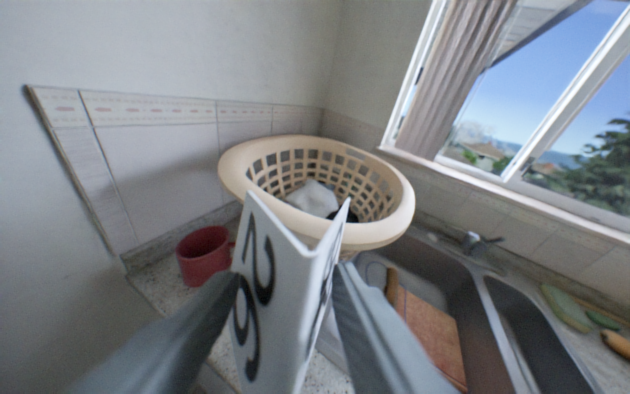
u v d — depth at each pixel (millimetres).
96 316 297
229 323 91
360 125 697
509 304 555
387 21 560
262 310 66
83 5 185
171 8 242
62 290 249
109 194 251
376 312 58
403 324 54
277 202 244
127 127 242
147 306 372
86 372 315
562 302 497
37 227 210
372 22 577
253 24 351
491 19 461
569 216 548
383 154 682
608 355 422
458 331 487
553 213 530
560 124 550
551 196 616
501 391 329
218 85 335
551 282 590
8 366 231
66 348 277
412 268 658
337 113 720
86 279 268
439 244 626
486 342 399
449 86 558
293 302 53
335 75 681
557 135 547
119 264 299
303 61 525
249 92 400
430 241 627
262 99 441
